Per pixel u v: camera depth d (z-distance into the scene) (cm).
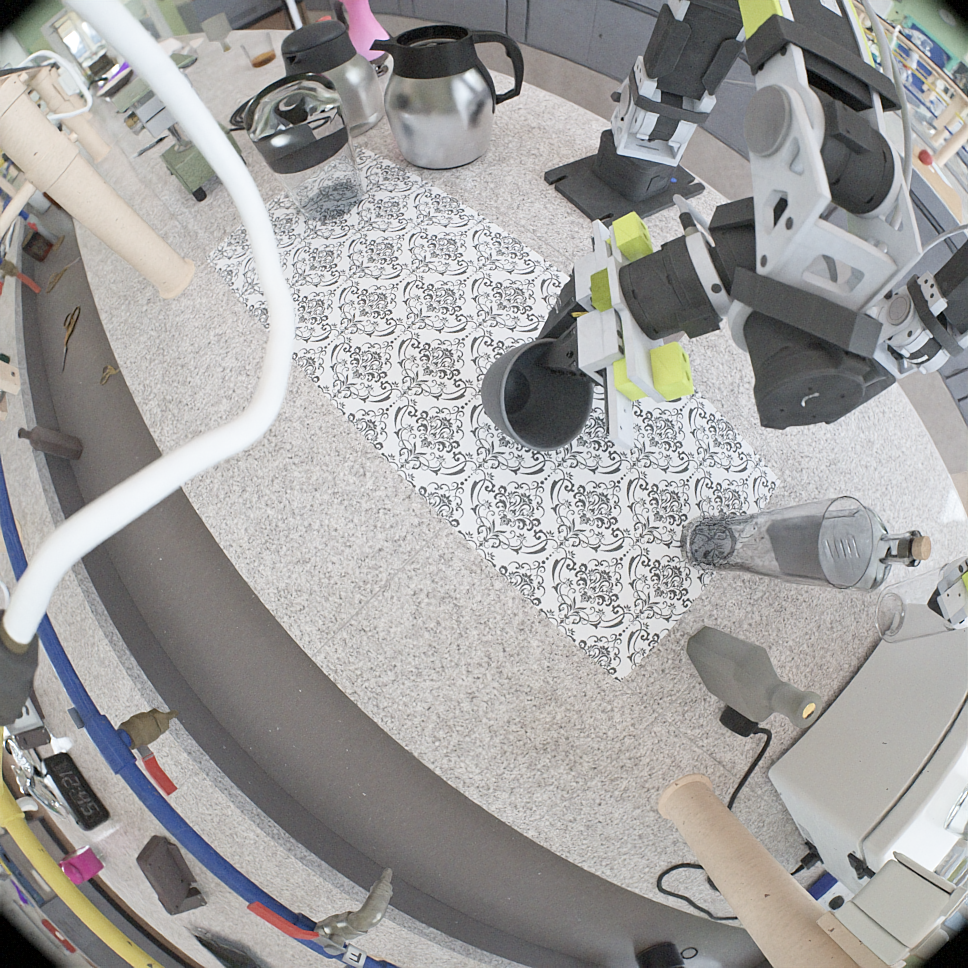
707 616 37.1
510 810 34.1
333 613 37.5
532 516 38.7
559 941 37.2
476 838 42.0
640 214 43.1
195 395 41.2
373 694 36.3
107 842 29.3
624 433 24.3
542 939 37.4
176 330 42.7
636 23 85.9
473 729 35.7
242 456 40.0
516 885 40.3
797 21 6.2
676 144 32.7
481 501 39.0
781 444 39.7
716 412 40.1
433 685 36.5
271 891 30.8
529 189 44.9
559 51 122.1
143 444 50.7
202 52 62.9
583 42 110.1
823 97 7.9
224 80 55.2
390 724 35.8
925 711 19.8
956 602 14.9
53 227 63.1
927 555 17.5
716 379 40.8
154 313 43.3
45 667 35.1
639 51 99.3
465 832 42.2
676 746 34.9
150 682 38.7
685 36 17.5
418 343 41.4
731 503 38.7
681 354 23.7
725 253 18.8
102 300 44.4
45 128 10.5
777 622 36.7
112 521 9.2
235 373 41.4
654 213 44.1
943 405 106.2
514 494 39.0
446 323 41.7
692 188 44.2
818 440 39.7
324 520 38.9
